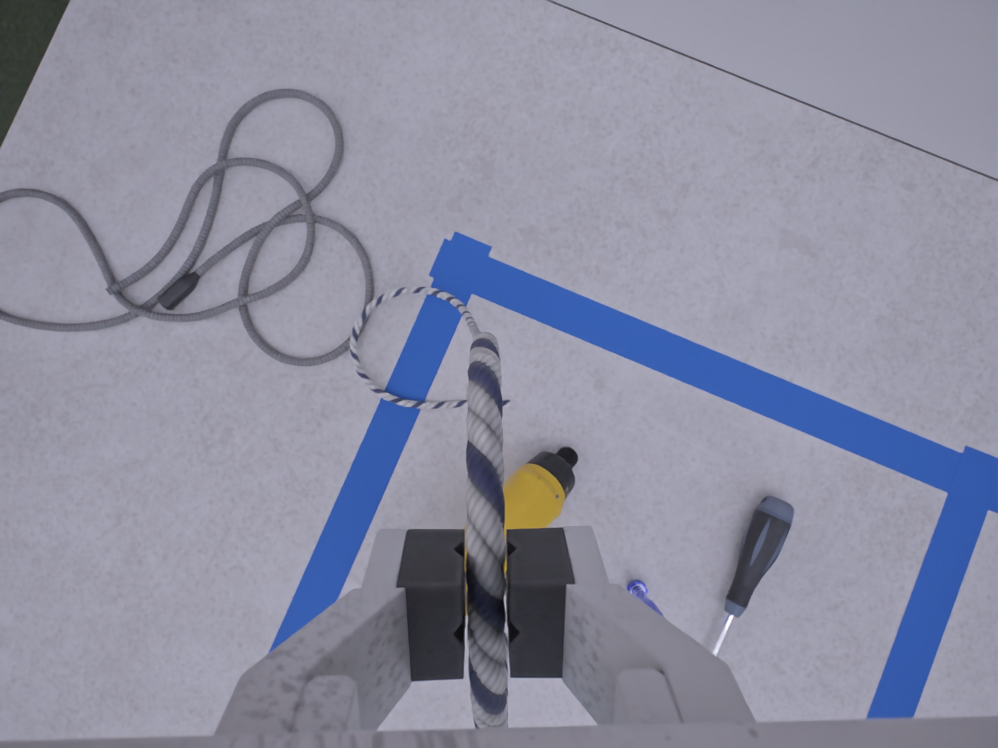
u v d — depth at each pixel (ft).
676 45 1.882
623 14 1.847
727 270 1.870
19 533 1.866
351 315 1.883
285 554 1.848
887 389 1.843
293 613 1.838
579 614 0.290
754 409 1.846
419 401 1.864
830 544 1.822
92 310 1.898
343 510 1.851
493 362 0.386
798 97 1.881
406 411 1.863
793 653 1.807
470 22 1.924
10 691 1.841
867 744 0.185
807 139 1.886
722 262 1.871
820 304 1.859
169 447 1.871
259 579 1.846
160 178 1.916
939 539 1.816
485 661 0.338
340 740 0.188
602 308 1.870
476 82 1.914
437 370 1.868
